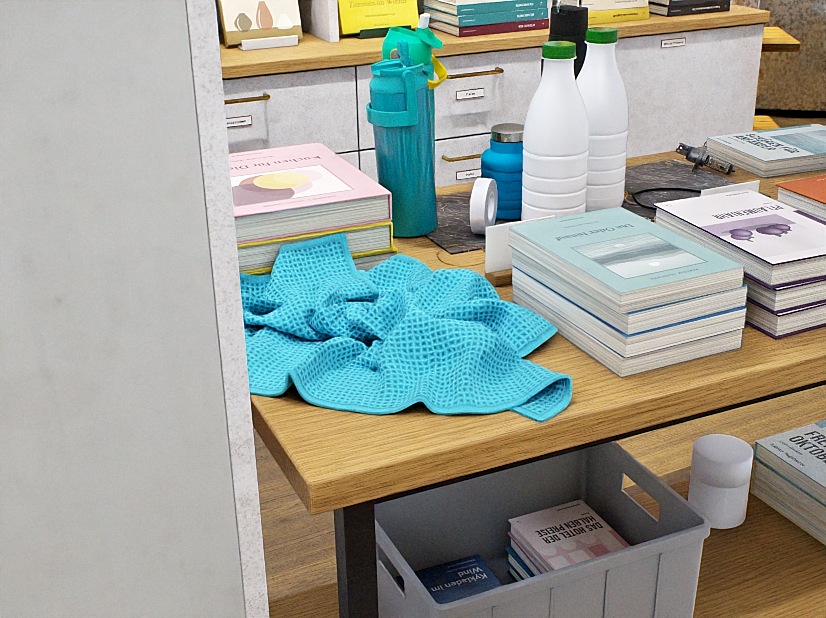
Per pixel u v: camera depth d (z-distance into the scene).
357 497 0.913
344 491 0.905
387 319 1.089
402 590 1.521
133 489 0.828
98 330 0.771
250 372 1.055
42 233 0.731
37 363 0.761
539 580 1.307
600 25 2.849
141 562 0.854
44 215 0.727
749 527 1.735
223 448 0.847
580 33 1.462
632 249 1.116
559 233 1.164
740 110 3.111
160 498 0.840
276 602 1.586
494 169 1.443
